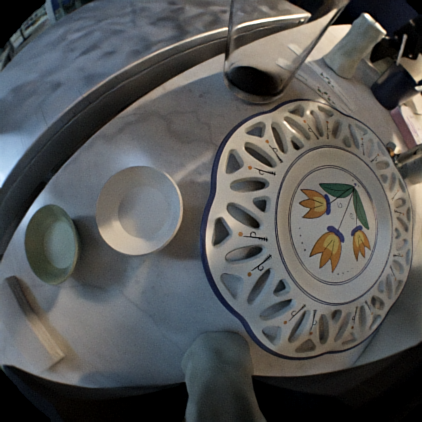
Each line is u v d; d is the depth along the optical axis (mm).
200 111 158
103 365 105
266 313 136
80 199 129
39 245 106
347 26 294
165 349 119
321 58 209
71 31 142
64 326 106
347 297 128
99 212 111
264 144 134
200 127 155
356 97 203
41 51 128
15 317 79
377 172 153
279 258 123
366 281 135
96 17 153
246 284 115
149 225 127
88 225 127
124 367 109
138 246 117
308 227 142
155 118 150
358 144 155
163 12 165
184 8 173
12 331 72
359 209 154
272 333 133
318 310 120
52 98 121
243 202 124
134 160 141
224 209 121
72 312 111
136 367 111
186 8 173
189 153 149
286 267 123
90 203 130
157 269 130
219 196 121
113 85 145
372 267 142
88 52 137
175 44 152
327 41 231
